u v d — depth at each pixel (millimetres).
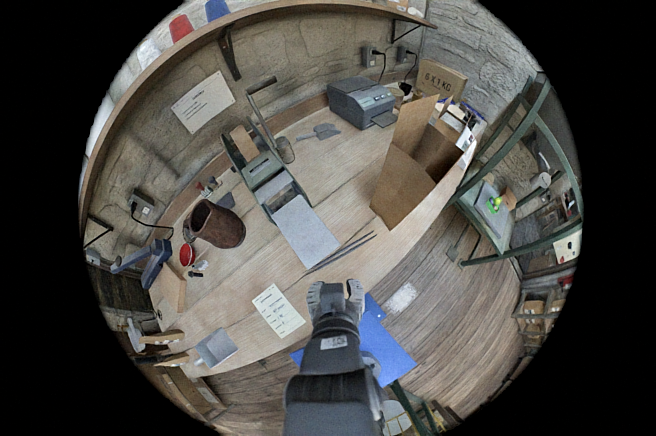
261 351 305
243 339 321
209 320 341
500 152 379
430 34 468
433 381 584
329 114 678
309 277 401
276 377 786
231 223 383
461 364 590
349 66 593
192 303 364
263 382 738
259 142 467
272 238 455
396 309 1027
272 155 405
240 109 464
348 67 596
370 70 673
